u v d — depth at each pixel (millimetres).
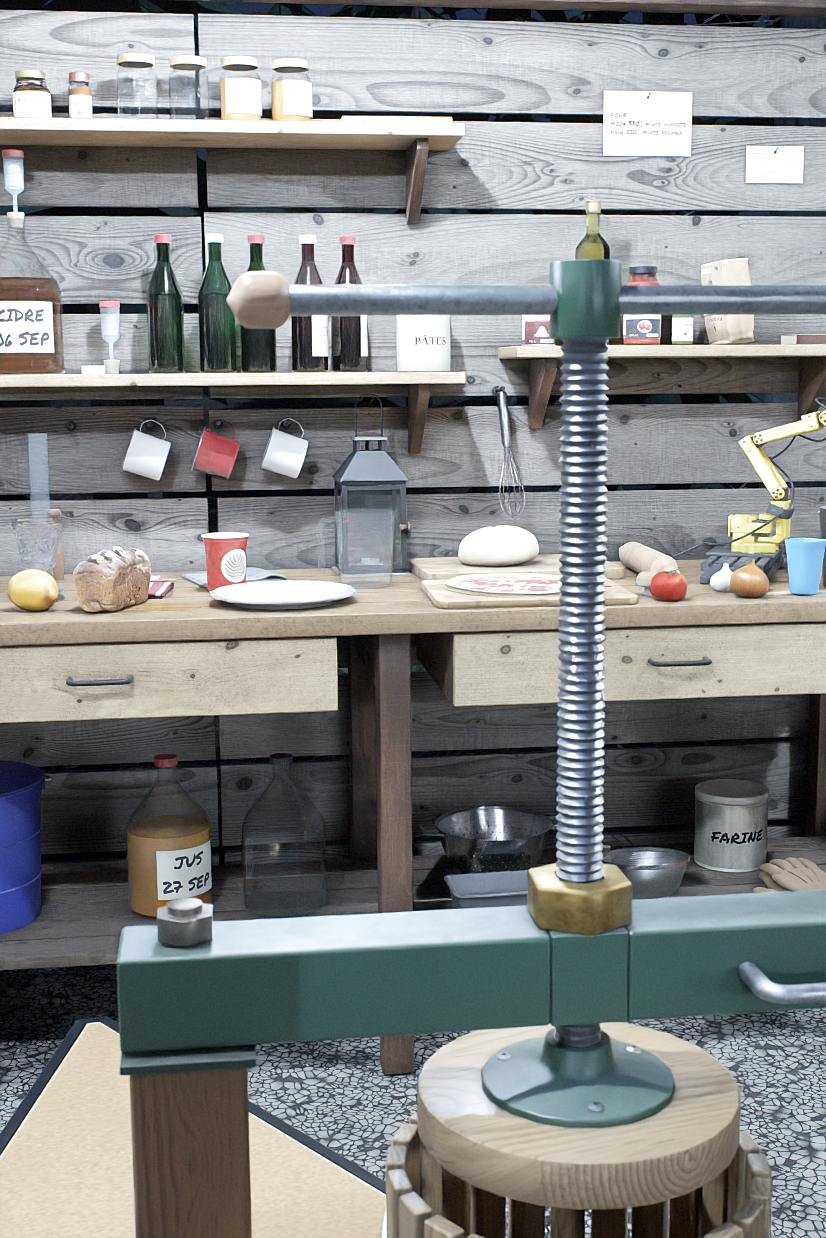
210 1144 917
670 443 3326
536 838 3030
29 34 3022
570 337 891
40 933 2856
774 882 3049
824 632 2752
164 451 3089
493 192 3191
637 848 3110
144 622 2575
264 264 3151
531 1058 987
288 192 3136
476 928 946
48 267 3097
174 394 3168
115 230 3102
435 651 2896
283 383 2997
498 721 3372
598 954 937
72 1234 1915
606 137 3200
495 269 3216
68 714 2593
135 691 2602
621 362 3283
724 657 2734
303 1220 1943
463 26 3132
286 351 3185
